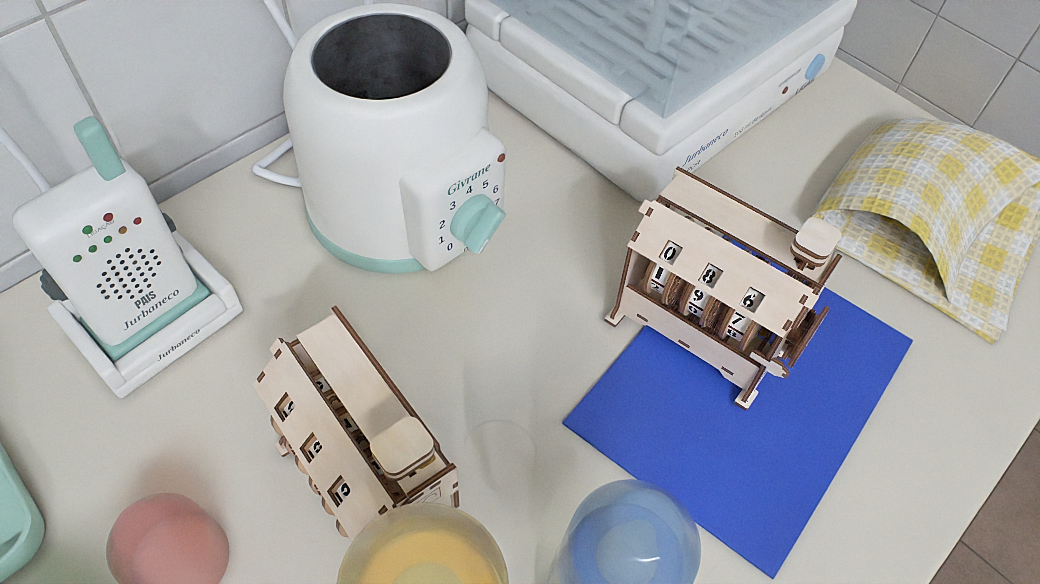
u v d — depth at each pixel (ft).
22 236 1.203
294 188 1.802
